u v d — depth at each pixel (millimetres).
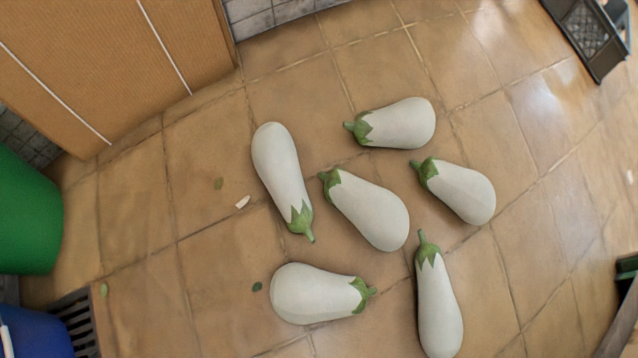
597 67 557
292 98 519
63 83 309
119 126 466
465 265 445
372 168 487
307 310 359
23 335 247
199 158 484
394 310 425
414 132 436
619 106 576
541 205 476
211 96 518
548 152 509
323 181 478
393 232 388
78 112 372
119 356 382
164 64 422
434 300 372
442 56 559
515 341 406
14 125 329
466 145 504
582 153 515
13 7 169
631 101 592
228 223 455
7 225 265
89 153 463
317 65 539
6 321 221
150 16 337
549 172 496
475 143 506
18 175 305
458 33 581
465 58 561
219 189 469
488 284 435
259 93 520
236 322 414
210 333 407
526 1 645
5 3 157
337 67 539
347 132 503
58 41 256
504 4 628
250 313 419
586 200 481
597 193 487
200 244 444
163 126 500
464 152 500
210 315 415
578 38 582
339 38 559
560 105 548
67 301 395
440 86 537
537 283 434
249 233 452
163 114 507
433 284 383
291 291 359
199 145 491
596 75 573
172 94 489
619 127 551
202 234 449
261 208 464
